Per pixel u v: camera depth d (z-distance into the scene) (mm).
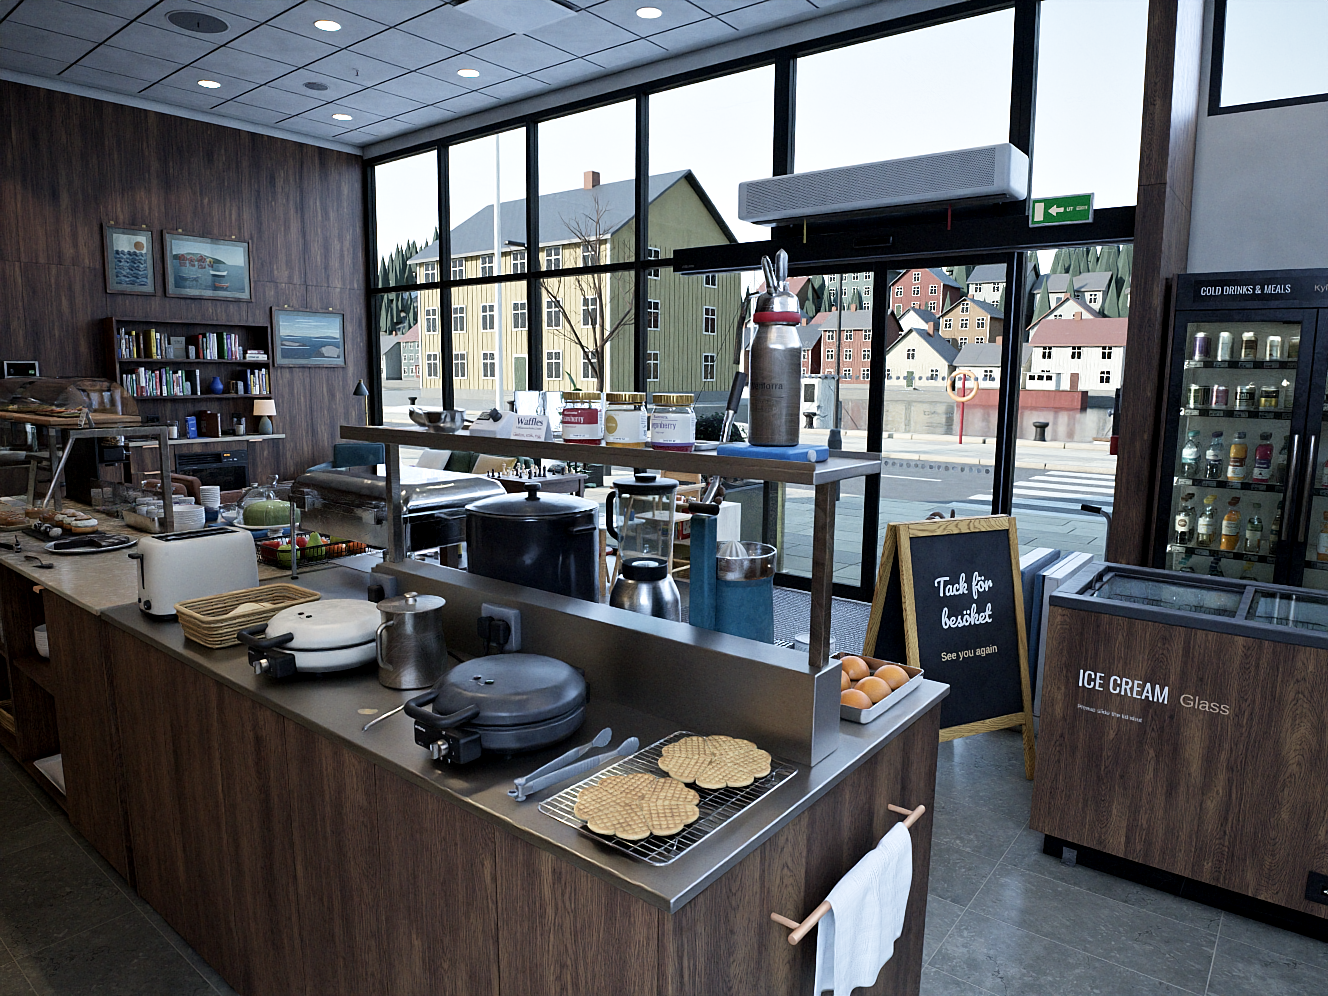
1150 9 3582
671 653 1459
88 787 2382
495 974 1222
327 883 1516
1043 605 3478
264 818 1651
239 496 6419
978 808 2952
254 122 7782
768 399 1263
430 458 7922
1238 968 2112
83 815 2451
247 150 7778
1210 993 2025
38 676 2724
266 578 2471
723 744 1329
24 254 6494
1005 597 3172
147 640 1909
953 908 2384
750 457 1262
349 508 2226
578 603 1678
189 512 3018
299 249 8282
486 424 1672
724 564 1645
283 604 1918
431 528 2168
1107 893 2447
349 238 8691
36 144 6471
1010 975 2105
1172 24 3539
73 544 2817
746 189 5462
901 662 3312
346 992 1523
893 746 1491
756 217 5455
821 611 1304
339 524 2296
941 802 2995
